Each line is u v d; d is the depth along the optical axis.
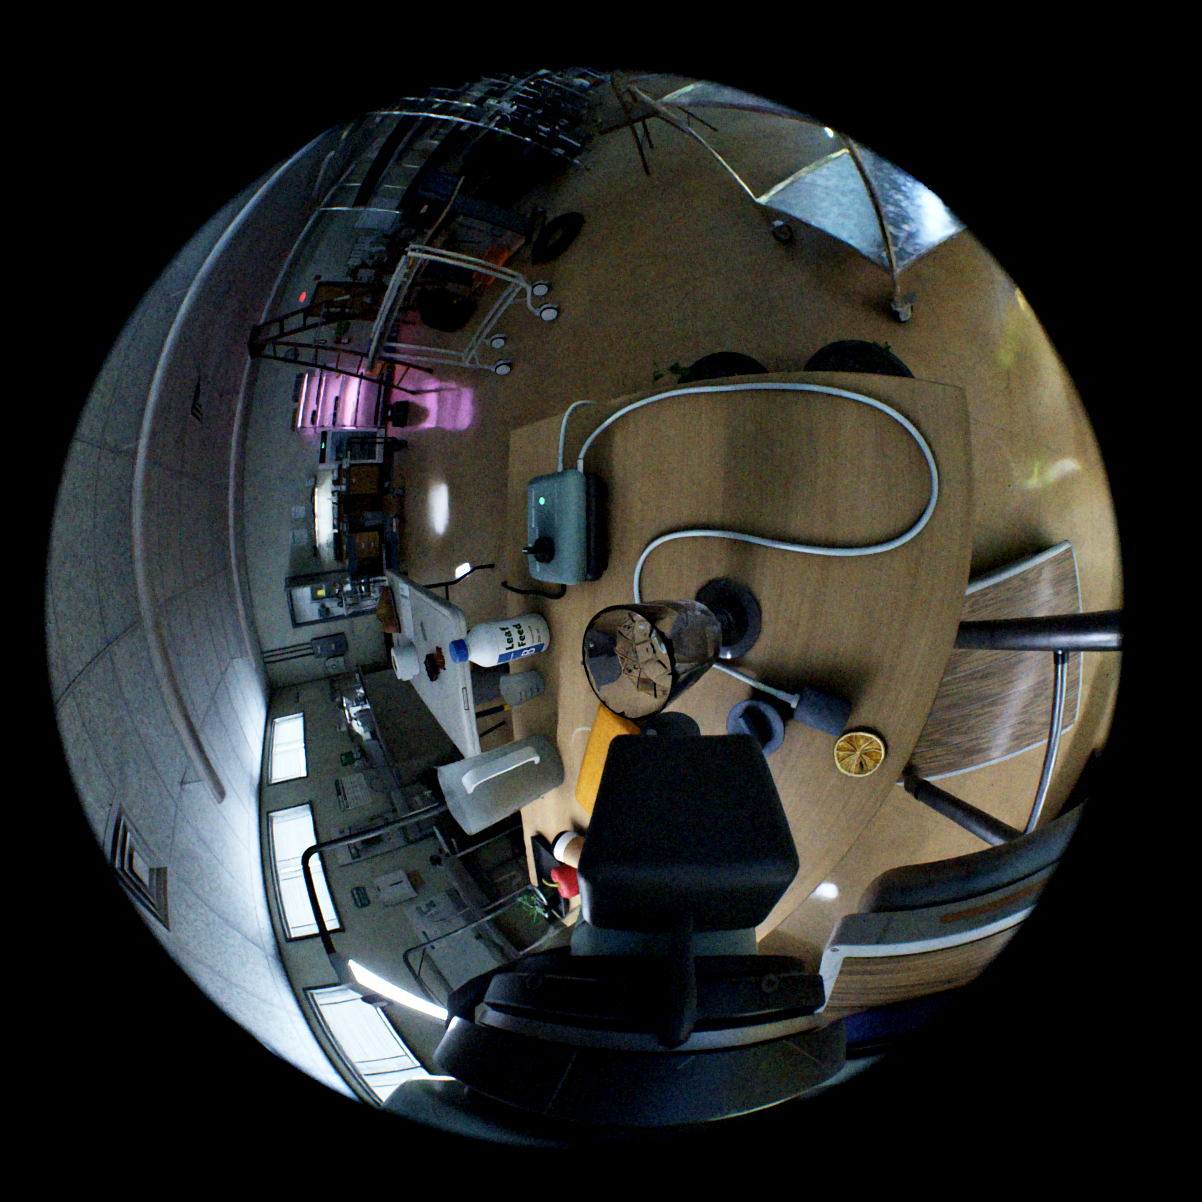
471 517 2.445
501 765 0.436
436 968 1.369
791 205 0.301
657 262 0.919
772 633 0.260
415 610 1.338
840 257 0.413
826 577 0.218
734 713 0.269
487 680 2.164
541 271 1.437
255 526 4.032
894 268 0.208
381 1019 0.688
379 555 5.525
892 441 0.153
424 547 3.483
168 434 0.904
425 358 1.555
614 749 0.061
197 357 0.882
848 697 0.212
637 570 0.355
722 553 0.285
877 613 0.189
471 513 2.437
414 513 3.682
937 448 0.125
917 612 0.163
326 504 4.991
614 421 0.347
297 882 1.659
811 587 0.229
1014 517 0.308
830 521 0.208
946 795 0.349
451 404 2.560
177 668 1.330
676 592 0.329
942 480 0.129
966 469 0.110
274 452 3.923
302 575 4.941
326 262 2.727
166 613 1.239
